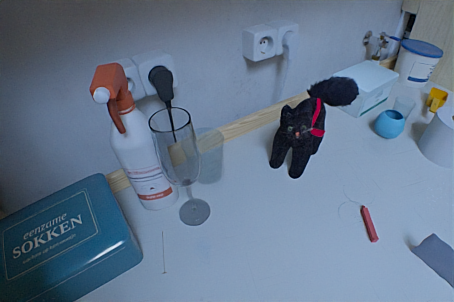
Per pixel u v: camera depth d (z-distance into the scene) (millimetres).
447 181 468
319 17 593
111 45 376
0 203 408
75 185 382
